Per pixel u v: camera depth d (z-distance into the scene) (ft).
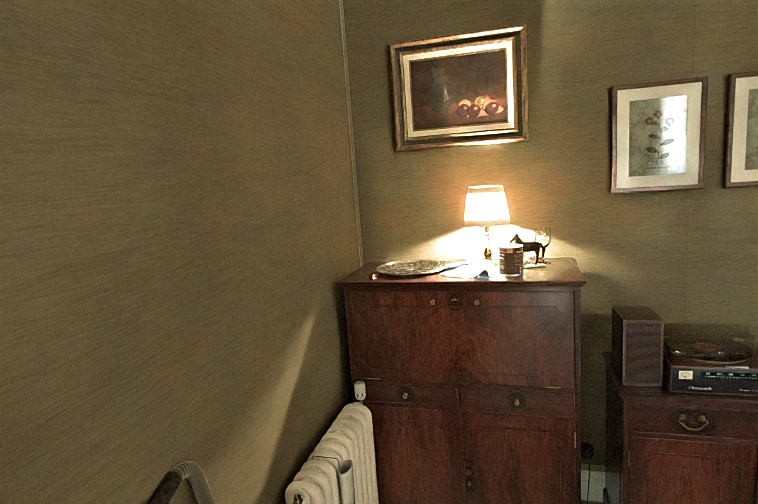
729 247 7.070
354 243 8.323
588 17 7.023
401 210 8.251
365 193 8.364
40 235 2.895
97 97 3.310
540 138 7.478
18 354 2.753
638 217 7.315
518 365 6.652
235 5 4.963
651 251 7.350
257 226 5.278
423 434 7.211
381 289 6.978
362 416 6.732
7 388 2.691
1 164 2.687
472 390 6.889
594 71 7.125
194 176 4.277
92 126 3.266
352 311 7.160
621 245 7.445
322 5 7.192
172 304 3.971
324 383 6.941
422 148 7.852
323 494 5.275
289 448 5.872
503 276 6.703
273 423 5.514
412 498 7.451
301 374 6.234
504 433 6.878
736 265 7.087
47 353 2.921
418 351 6.999
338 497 5.669
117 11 3.493
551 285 6.316
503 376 6.735
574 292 6.293
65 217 3.057
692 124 6.859
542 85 7.340
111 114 3.421
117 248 3.444
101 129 3.336
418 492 7.405
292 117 6.154
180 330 4.057
